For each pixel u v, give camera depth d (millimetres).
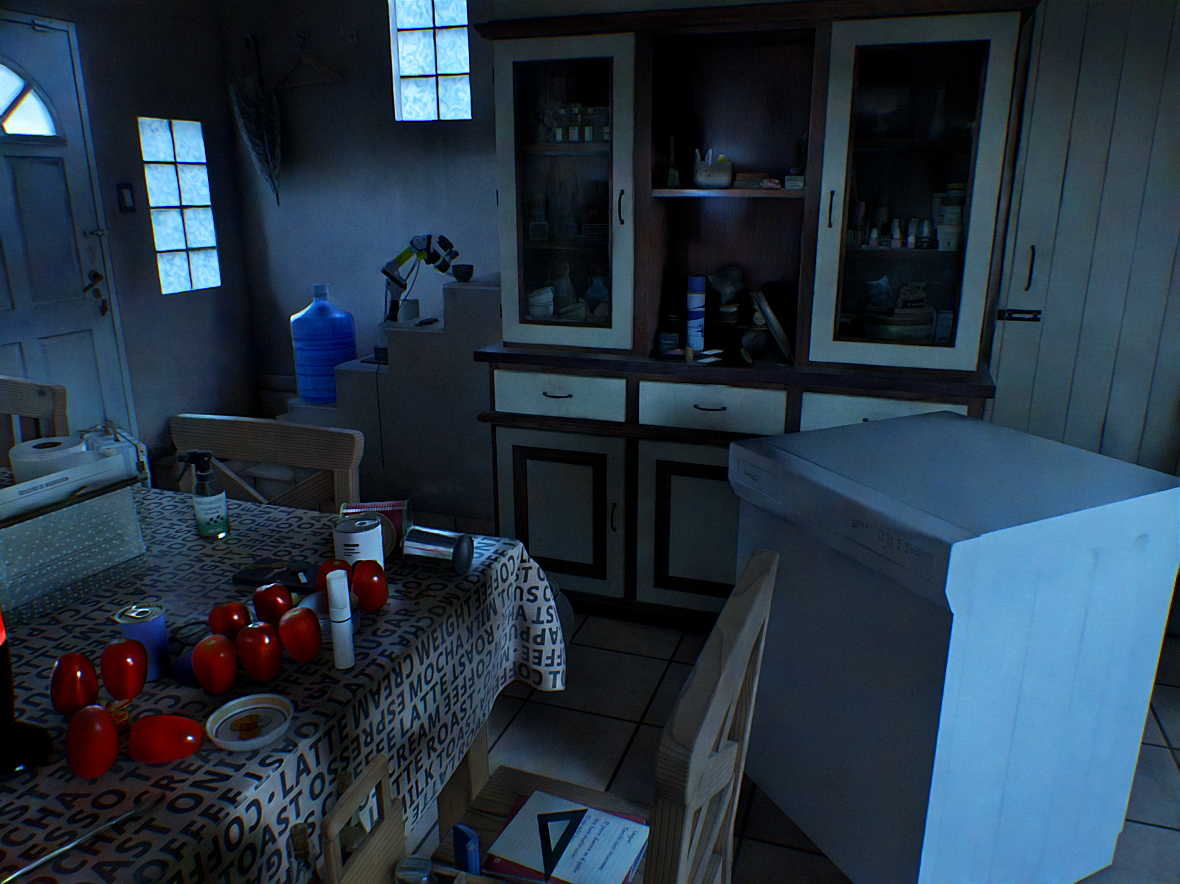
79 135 3537
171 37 3928
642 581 2846
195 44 4064
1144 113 2433
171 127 3993
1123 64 2418
